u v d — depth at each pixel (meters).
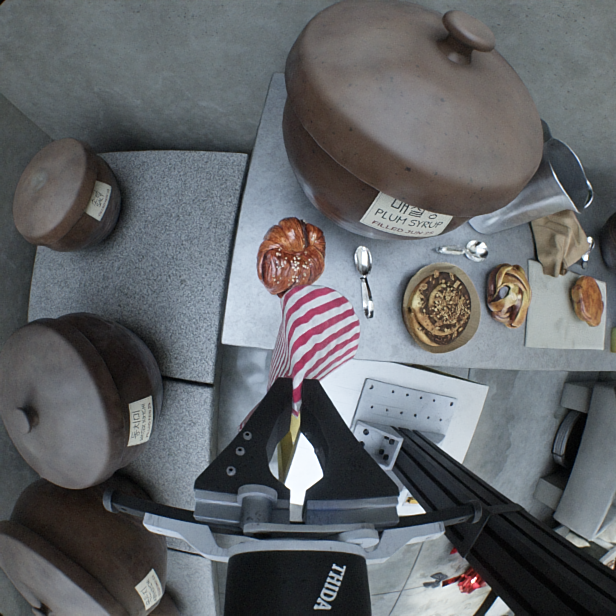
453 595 1.059
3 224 0.516
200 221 0.717
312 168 0.255
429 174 0.177
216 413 0.912
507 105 0.163
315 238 0.391
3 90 0.308
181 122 0.658
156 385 0.538
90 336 0.428
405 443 0.451
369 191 0.239
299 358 0.181
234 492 0.112
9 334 0.600
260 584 0.070
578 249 0.446
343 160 0.199
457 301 0.412
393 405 0.532
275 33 0.367
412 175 0.182
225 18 0.324
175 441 0.696
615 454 0.679
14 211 0.414
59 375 0.335
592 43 0.167
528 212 0.325
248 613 0.061
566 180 0.291
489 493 0.274
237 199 0.730
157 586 0.396
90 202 0.500
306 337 0.188
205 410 0.708
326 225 0.426
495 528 0.204
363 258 0.421
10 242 0.563
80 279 0.674
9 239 0.556
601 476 0.711
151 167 0.703
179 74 0.466
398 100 0.161
